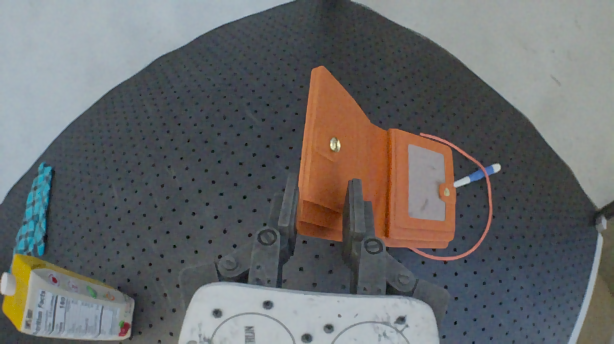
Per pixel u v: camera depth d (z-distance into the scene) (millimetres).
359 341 73
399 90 469
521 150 405
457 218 338
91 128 437
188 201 352
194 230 330
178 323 263
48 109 371
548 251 294
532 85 397
